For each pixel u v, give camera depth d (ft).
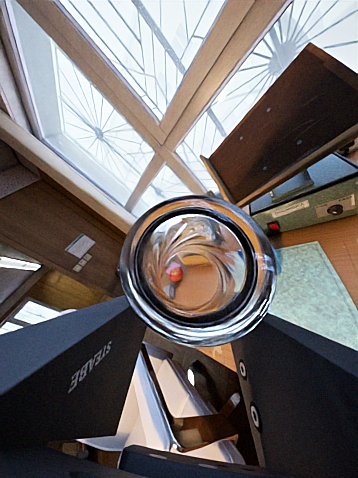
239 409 1.989
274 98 0.961
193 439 0.969
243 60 1.394
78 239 5.239
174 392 1.701
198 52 1.417
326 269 0.860
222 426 1.249
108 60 1.773
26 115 3.100
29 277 12.984
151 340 4.750
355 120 0.684
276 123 0.986
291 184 1.079
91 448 3.407
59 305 14.015
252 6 1.071
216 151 1.453
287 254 1.143
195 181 2.976
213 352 1.084
